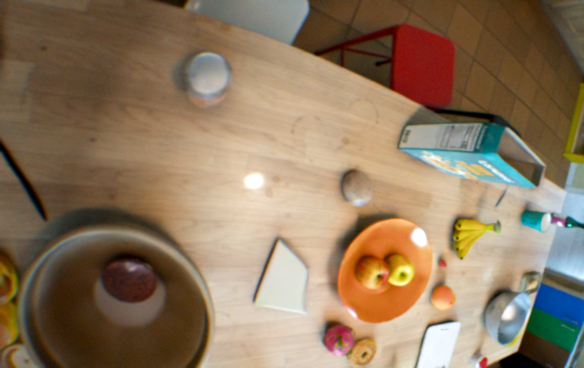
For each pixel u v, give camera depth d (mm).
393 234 676
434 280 877
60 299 177
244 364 488
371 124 553
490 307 1129
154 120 258
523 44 2052
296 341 576
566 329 3075
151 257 294
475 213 923
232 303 444
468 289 1033
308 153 476
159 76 239
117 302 272
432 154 576
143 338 305
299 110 432
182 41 241
